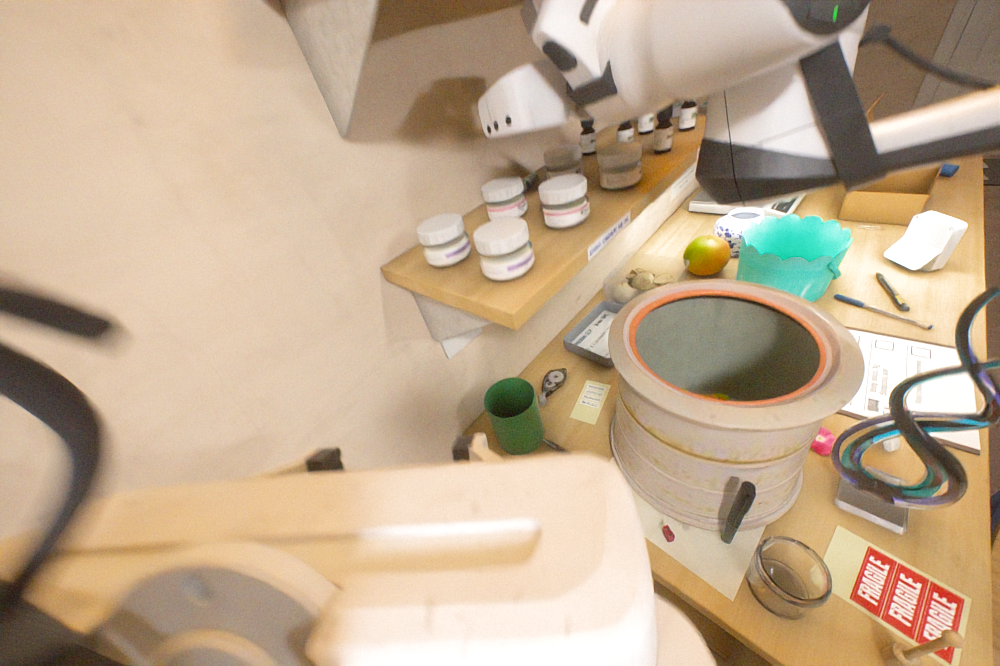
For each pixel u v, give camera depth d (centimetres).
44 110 25.2
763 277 75.1
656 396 39.1
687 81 24.8
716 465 41.0
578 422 66.5
